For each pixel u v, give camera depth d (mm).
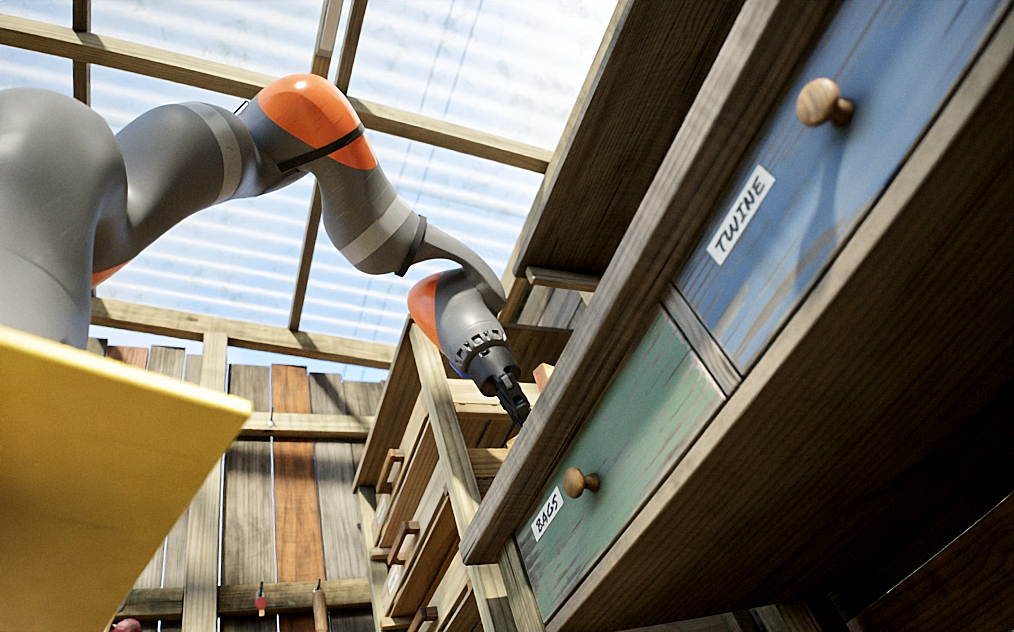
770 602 887
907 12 392
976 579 828
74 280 484
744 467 570
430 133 1762
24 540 396
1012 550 789
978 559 829
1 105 508
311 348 2211
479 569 988
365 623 1599
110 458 367
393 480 1502
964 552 849
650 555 646
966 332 522
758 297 499
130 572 449
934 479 744
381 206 975
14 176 471
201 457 387
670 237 570
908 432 625
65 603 456
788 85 484
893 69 401
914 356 523
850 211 427
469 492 1099
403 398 1567
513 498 798
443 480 1197
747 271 512
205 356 1996
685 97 1291
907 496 755
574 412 709
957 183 390
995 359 574
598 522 674
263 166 913
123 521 409
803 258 461
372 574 1569
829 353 481
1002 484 812
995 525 814
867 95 418
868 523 778
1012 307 518
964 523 854
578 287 1505
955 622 846
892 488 719
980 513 836
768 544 722
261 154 912
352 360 2266
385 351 2331
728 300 529
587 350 646
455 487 1099
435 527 1251
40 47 1449
